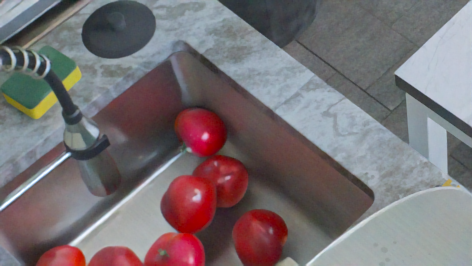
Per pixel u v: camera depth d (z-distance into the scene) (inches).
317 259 43.99
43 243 67.23
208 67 66.29
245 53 65.67
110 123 66.22
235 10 105.64
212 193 67.25
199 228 67.00
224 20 67.20
